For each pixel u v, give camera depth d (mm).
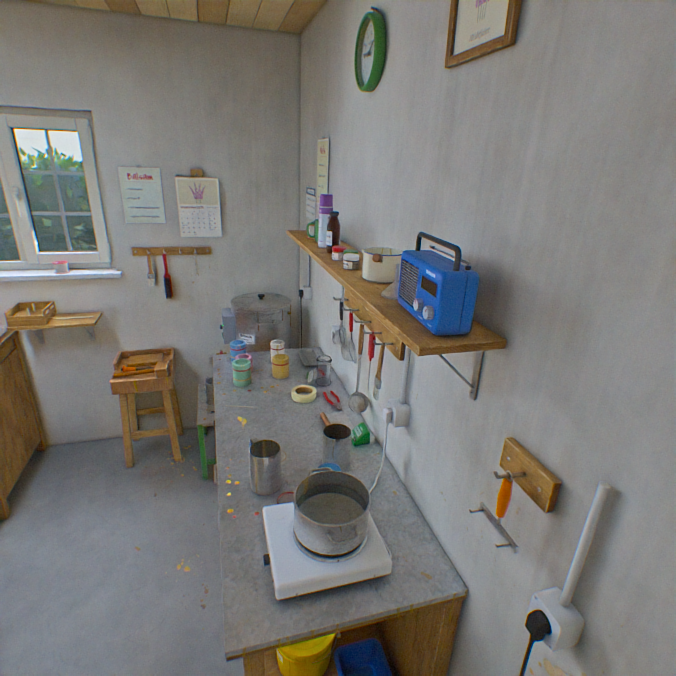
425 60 1113
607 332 651
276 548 1111
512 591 920
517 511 885
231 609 1020
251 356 2154
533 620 752
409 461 1391
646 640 625
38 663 1667
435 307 854
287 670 1516
